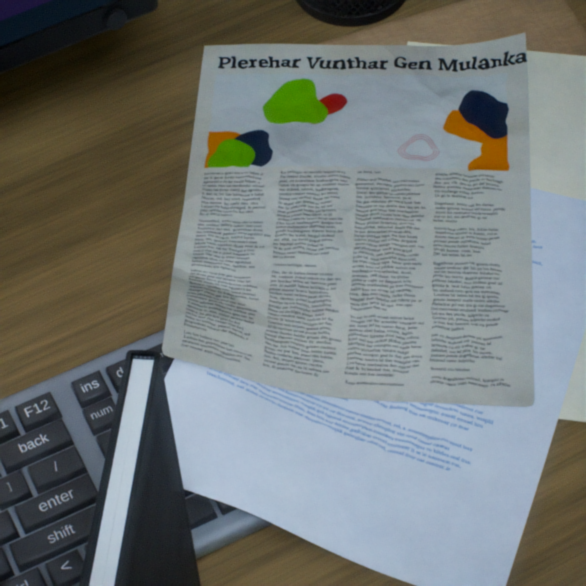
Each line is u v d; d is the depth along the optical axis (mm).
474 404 962
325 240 1034
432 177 1058
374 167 1065
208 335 971
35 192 1071
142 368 694
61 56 1139
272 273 1021
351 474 936
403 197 1050
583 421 957
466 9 1145
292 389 964
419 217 1041
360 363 981
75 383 956
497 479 938
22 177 1078
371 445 949
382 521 922
